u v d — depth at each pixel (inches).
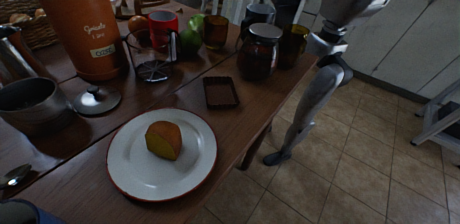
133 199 11.05
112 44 16.44
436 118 56.00
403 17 58.84
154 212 10.68
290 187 43.71
